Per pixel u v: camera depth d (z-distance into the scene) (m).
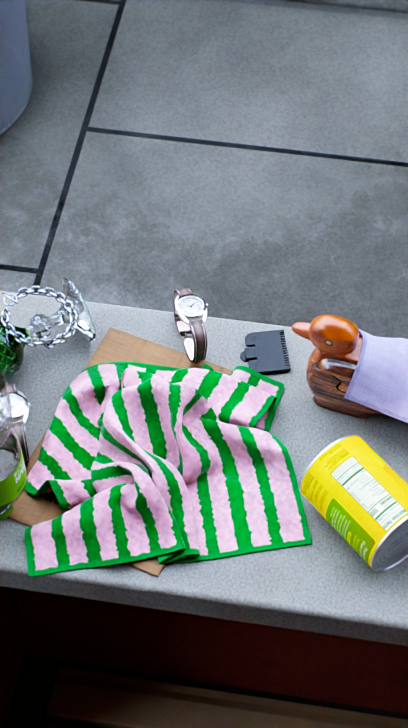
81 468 1.599
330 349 1.577
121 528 1.536
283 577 1.533
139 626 2.029
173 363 1.675
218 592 1.526
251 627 1.979
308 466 1.527
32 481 1.588
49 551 1.547
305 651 2.004
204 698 2.099
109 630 2.052
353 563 1.540
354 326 1.567
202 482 1.589
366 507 1.492
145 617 2.007
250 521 1.565
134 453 1.577
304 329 1.583
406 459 1.605
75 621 2.049
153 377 1.589
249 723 2.072
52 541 1.547
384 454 1.609
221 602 1.525
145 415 1.596
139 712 2.085
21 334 1.626
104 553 1.537
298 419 1.635
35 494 1.579
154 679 2.130
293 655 2.018
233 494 1.580
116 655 2.105
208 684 2.124
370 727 2.067
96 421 1.631
